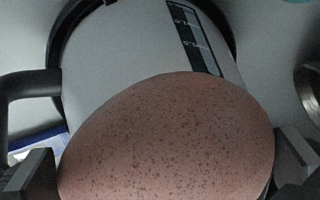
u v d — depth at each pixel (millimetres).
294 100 529
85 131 162
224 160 147
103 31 368
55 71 400
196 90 155
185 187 145
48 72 397
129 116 153
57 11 432
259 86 512
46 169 164
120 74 317
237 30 474
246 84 507
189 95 153
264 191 286
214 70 317
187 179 145
